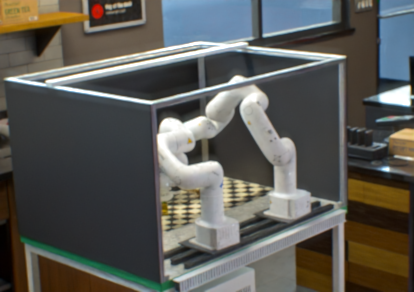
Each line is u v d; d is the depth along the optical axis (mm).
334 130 3770
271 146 3472
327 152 3817
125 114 3045
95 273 3361
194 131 3647
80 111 3204
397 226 4199
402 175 4113
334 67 3707
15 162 3540
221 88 3179
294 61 3839
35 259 3648
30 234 3569
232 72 4088
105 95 3112
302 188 3948
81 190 3291
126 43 5037
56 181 3383
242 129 4116
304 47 6113
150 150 2996
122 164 3107
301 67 3471
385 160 4330
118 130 3086
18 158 3520
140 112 2992
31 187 3500
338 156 3783
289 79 3876
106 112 3109
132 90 3938
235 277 3732
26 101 3410
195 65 4182
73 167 3296
